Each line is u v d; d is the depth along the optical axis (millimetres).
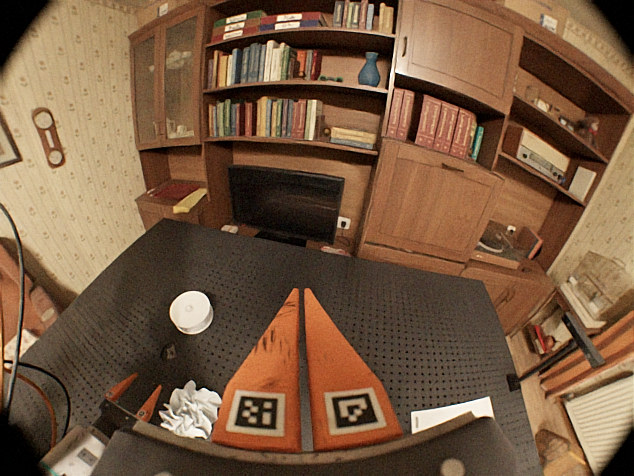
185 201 1193
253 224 1374
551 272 1214
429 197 801
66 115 519
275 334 85
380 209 882
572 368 577
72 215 790
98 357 317
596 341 484
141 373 348
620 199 476
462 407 361
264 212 1299
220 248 843
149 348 419
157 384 343
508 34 337
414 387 438
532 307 972
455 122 723
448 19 401
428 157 705
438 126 754
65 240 748
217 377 418
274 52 700
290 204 1228
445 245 906
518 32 309
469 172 684
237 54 709
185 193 1305
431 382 446
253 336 543
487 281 954
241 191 1245
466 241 864
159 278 647
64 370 225
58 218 668
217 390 388
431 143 813
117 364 333
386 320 634
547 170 661
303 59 794
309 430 342
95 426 119
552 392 655
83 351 303
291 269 792
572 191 678
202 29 571
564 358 759
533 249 994
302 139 934
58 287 684
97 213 1041
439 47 500
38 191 482
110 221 1203
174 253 779
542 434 486
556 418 538
